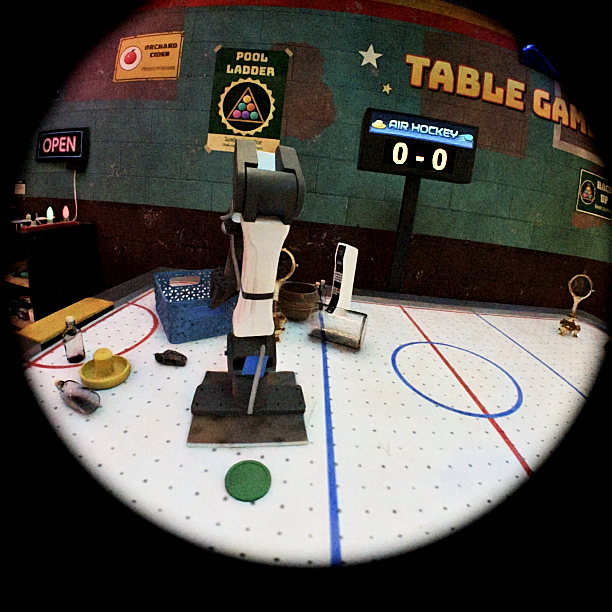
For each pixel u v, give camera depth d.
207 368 0.570
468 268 1.645
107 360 0.472
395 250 1.170
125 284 0.926
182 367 0.560
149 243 1.640
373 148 1.055
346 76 1.428
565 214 1.561
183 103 1.466
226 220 0.607
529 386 0.599
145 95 1.454
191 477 0.324
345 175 1.542
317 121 1.482
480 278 1.658
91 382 0.437
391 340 0.797
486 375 0.644
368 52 1.396
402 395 0.551
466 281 1.663
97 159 1.532
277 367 0.606
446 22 1.343
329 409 0.493
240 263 0.629
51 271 1.322
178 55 1.404
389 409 0.506
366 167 1.072
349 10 1.346
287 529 0.274
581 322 1.092
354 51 1.397
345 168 1.534
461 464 0.382
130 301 0.844
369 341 0.777
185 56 1.408
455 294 1.682
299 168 0.378
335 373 0.608
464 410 0.512
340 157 1.522
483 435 0.444
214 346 0.659
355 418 0.476
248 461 0.358
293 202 0.358
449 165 1.062
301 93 1.451
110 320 0.704
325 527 0.281
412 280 1.666
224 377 0.535
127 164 1.539
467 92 1.428
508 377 0.638
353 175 1.541
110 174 1.552
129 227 1.620
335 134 1.496
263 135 1.500
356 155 1.518
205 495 0.303
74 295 1.513
